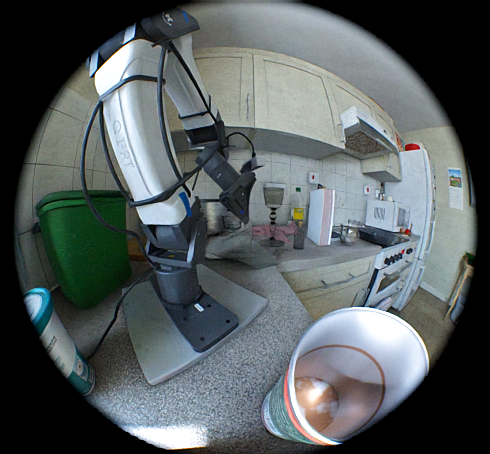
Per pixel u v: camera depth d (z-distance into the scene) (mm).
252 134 611
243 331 148
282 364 97
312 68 446
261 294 229
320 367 66
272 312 183
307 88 505
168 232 153
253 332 146
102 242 159
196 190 844
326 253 413
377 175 880
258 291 238
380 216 836
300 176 909
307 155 849
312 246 492
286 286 250
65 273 73
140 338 97
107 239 173
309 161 892
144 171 93
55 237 59
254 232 721
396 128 884
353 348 51
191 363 89
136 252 334
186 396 53
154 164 96
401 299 689
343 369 51
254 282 269
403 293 684
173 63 67
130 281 222
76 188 173
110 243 181
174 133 524
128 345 87
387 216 757
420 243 566
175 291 150
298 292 432
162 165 107
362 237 613
